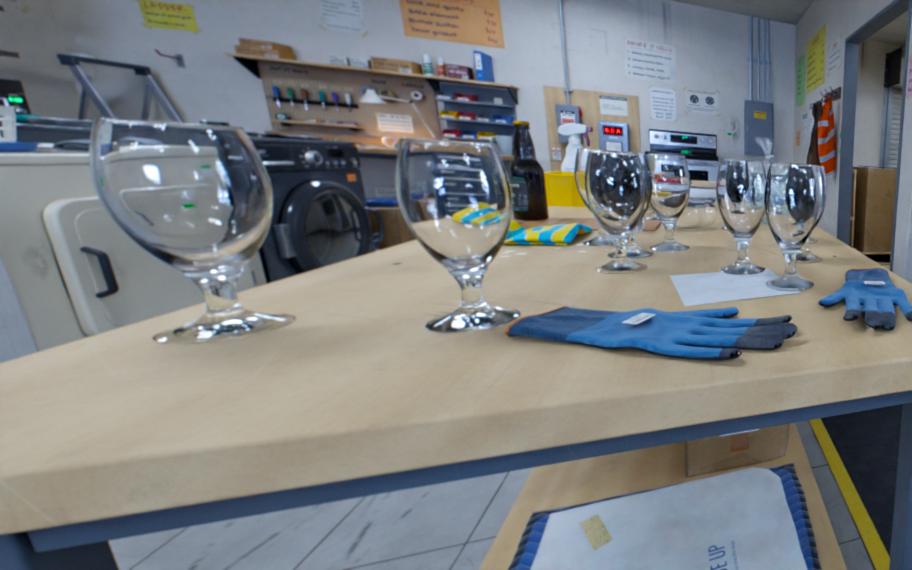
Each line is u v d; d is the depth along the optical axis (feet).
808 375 1.285
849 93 12.841
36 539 0.876
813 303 1.902
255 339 1.235
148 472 0.794
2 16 10.774
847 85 12.766
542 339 1.364
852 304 1.803
